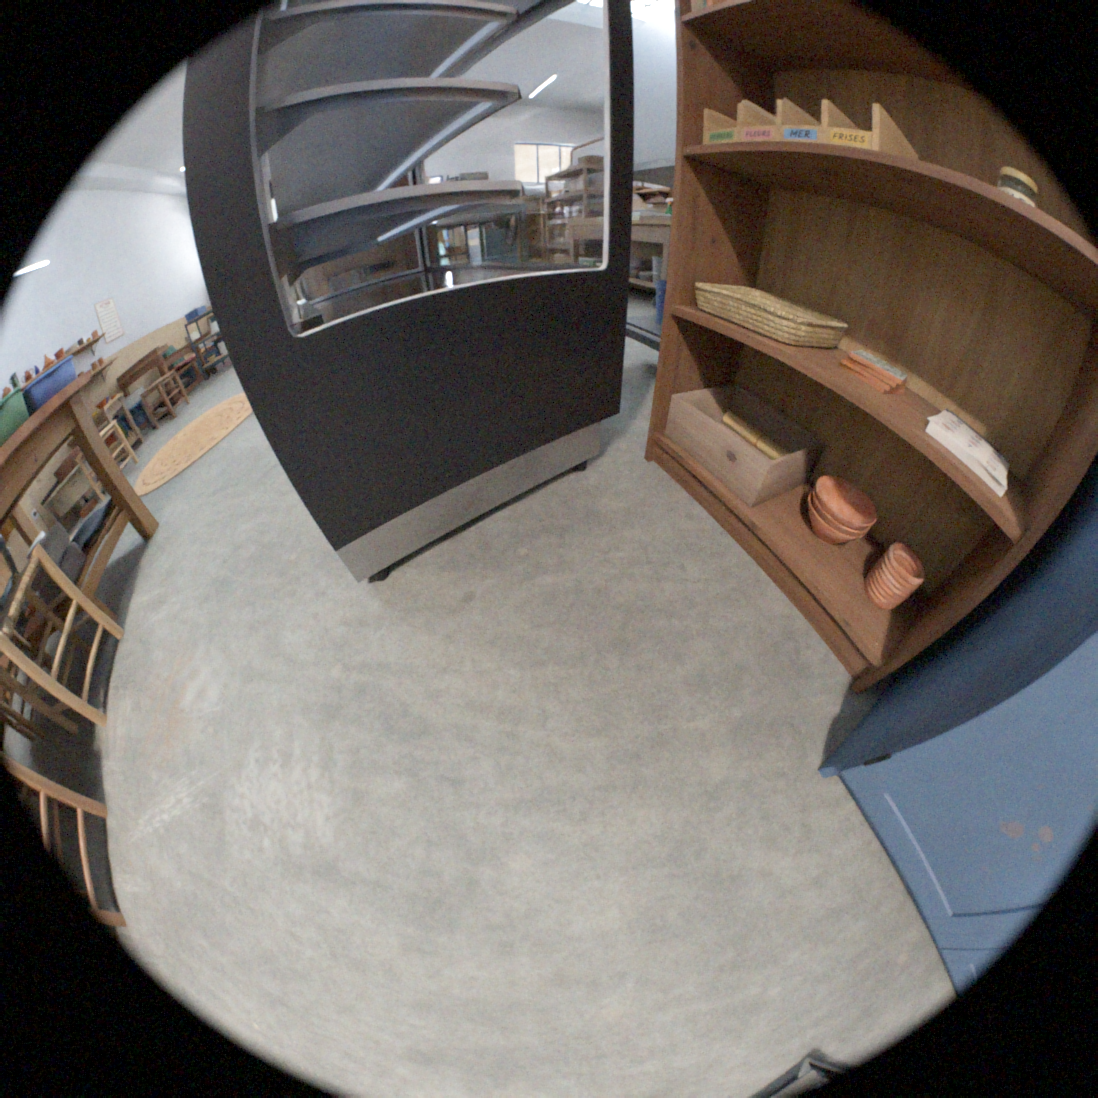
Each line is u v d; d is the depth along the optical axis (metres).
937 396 0.384
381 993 0.151
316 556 0.737
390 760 0.445
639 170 0.795
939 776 0.176
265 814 0.331
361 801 0.390
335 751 0.441
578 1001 0.182
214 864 0.217
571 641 0.602
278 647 0.564
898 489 0.533
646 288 3.330
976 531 0.369
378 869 0.316
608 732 0.490
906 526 0.534
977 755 0.135
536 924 0.281
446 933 0.258
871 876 0.237
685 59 0.210
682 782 0.427
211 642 0.546
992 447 0.279
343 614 0.630
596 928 0.276
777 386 0.757
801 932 0.209
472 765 0.451
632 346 1.720
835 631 0.534
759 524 0.654
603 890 0.319
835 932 0.186
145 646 0.491
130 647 0.473
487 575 0.703
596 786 0.431
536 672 0.562
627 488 0.884
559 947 0.254
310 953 0.168
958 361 0.313
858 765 0.301
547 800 0.418
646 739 0.479
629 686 0.542
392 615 0.634
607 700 0.526
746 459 0.651
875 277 0.393
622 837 0.375
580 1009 0.171
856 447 0.607
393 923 0.255
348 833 0.348
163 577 0.664
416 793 0.413
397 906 0.278
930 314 0.326
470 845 0.364
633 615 0.635
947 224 0.175
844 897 0.229
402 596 0.665
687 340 0.724
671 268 0.583
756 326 0.504
